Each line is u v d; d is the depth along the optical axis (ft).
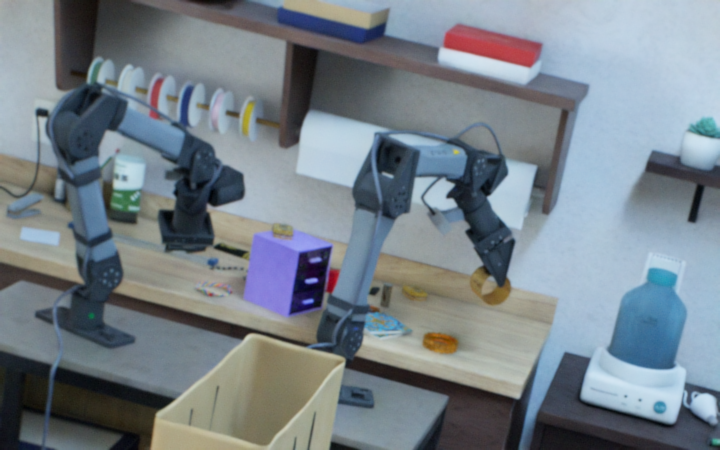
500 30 10.928
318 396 5.879
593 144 11.060
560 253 11.351
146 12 11.348
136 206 11.525
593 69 10.897
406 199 9.178
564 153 10.774
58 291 10.170
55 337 9.398
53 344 9.285
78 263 9.494
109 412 12.288
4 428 10.475
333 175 10.926
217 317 10.334
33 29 11.543
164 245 11.272
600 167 11.102
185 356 9.560
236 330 10.427
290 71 10.617
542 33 10.883
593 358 10.729
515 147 11.167
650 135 10.969
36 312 9.629
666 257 10.706
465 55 10.299
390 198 9.043
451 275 11.499
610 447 10.234
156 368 9.274
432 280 11.538
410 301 11.274
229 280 10.833
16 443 10.561
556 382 10.799
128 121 9.155
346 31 10.400
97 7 11.375
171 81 11.141
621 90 10.907
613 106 10.952
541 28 10.873
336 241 11.592
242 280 10.896
